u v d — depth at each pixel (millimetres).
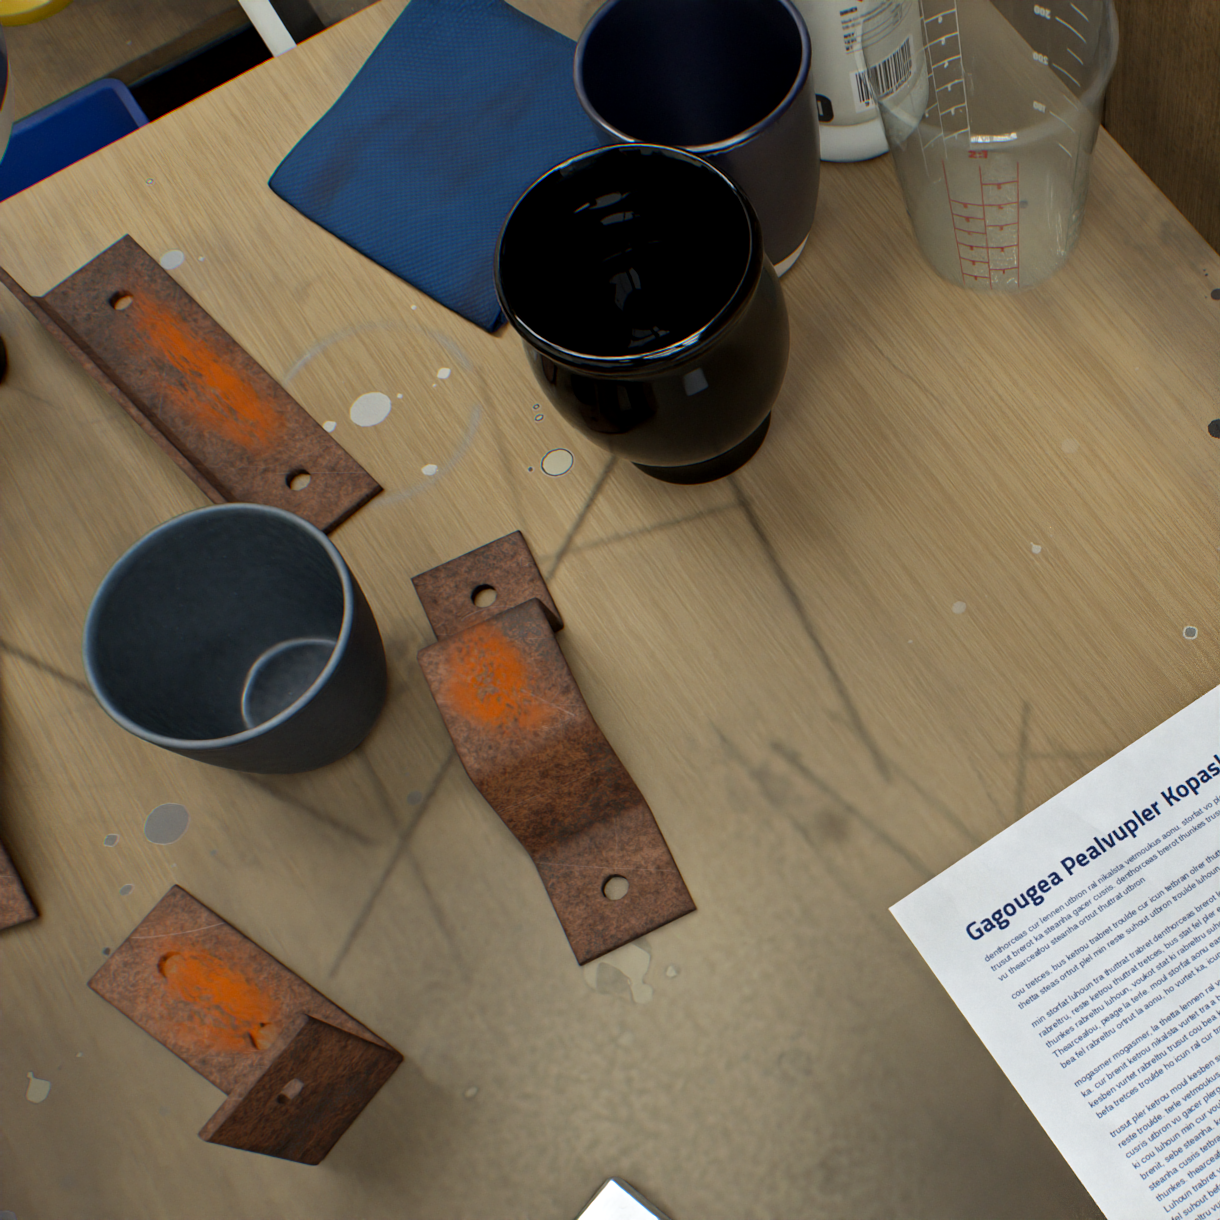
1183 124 646
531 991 535
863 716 564
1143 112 668
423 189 631
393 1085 527
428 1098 525
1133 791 552
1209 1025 526
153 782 562
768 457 598
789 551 585
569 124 641
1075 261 622
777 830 552
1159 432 597
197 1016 531
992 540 585
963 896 542
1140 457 594
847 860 548
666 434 530
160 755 566
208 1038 529
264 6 1022
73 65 1447
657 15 561
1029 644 571
